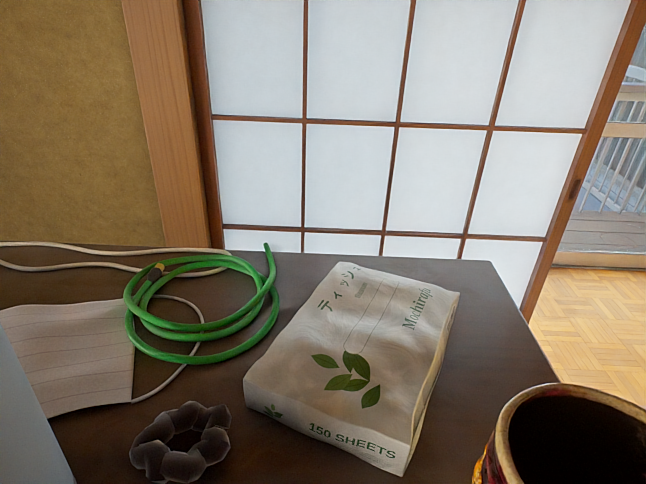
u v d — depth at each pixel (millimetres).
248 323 366
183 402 299
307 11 823
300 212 1066
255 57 882
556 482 231
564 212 1024
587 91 900
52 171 1022
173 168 970
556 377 329
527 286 1163
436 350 299
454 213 1056
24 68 902
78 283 410
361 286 362
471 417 296
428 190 1026
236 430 281
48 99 934
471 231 1081
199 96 905
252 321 372
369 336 308
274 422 287
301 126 954
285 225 1086
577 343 1745
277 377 280
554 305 1951
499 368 335
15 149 996
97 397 295
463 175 1004
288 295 404
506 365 338
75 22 854
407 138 961
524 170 994
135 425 282
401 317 332
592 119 912
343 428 257
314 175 1014
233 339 352
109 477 253
